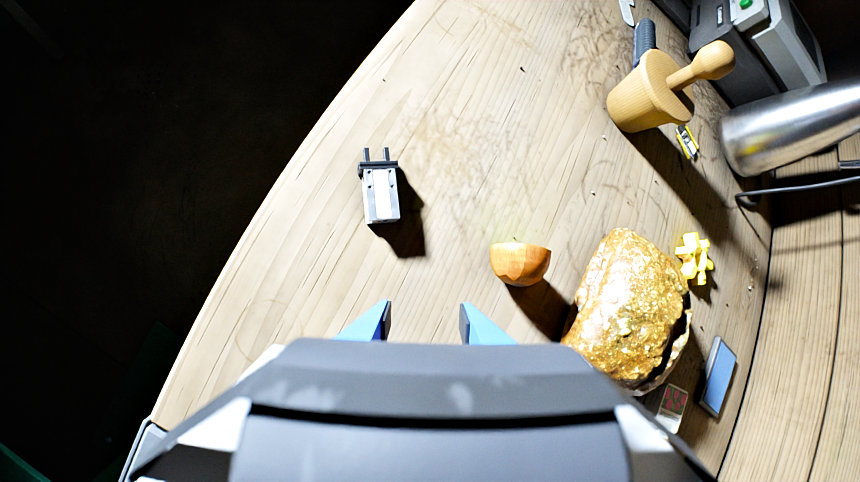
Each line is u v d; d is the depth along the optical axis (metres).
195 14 1.044
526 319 0.348
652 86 0.336
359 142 0.315
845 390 0.327
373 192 0.294
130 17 0.959
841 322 0.372
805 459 0.332
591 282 0.352
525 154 0.370
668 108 0.341
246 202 1.056
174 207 0.978
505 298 0.343
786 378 0.419
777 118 0.401
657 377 0.307
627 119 0.398
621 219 0.406
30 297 0.784
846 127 0.323
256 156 1.080
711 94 0.534
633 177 0.423
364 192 0.304
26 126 0.809
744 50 0.440
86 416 0.801
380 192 0.297
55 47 0.808
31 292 0.782
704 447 0.429
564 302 0.364
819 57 0.429
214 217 1.018
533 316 0.350
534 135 0.377
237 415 0.052
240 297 0.268
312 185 0.297
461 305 0.187
